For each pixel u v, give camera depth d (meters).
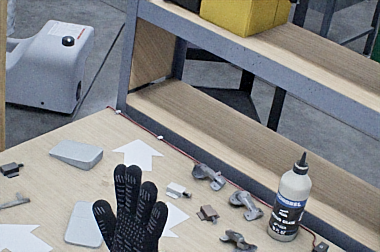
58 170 1.573
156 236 1.078
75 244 1.359
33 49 3.268
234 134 1.795
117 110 1.884
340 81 1.437
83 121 1.775
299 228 1.520
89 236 1.376
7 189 1.481
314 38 1.626
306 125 3.718
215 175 1.608
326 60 1.522
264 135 1.814
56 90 3.341
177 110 1.859
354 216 1.556
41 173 1.552
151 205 1.062
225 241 1.430
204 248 1.415
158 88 1.952
